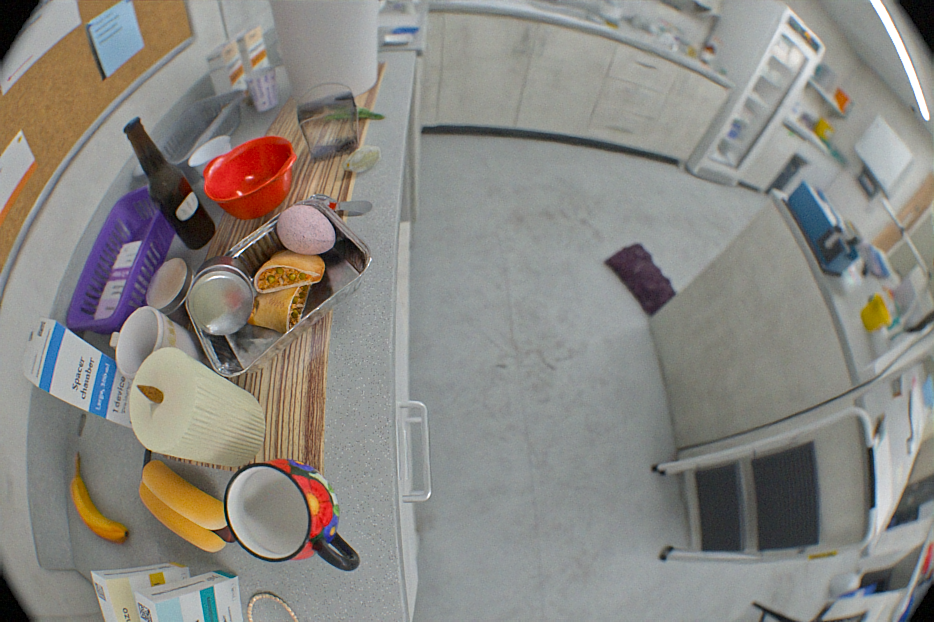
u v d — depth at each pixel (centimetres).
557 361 137.3
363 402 33.0
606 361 139.5
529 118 188.2
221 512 23.3
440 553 99.2
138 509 21.9
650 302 150.2
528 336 141.2
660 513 109.9
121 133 32.5
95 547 15.9
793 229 65.2
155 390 17.4
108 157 30.9
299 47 44.1
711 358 106.6
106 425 25.2
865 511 28.3
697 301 114.7
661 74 149.6
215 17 46.8
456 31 133.1
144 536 20.5
